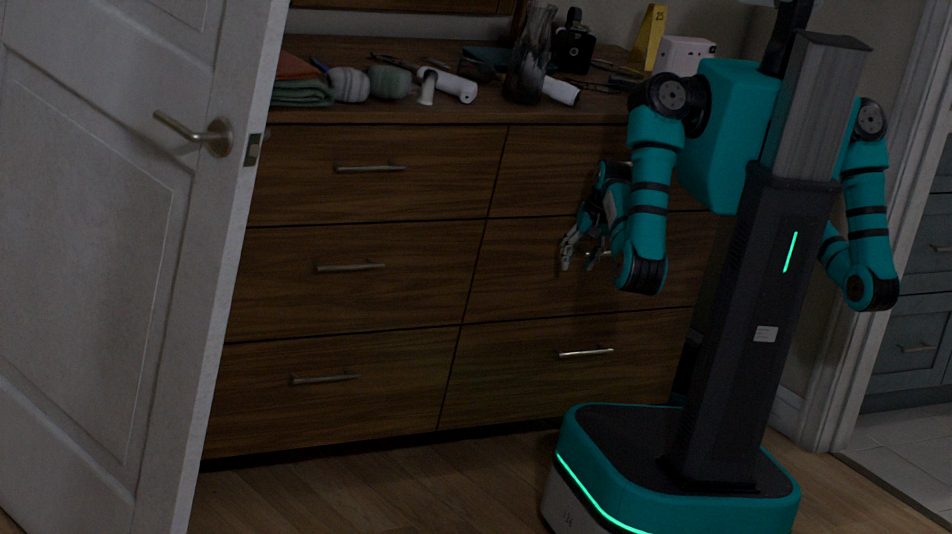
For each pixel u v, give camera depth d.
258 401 3.902
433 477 4.339
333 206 3.813
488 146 3.991
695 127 3.843
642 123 3.787
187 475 3.320
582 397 4.479
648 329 4.520
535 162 4.088
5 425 3.750
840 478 4.827
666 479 3.964
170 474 3.335
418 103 3.888
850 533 4.547
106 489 3.493
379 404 4.105
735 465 3.963
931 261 5.016
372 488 4.226
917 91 4.627
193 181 3.242
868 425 5.190
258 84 3.079
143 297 3.363
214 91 3.160
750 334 3.841
